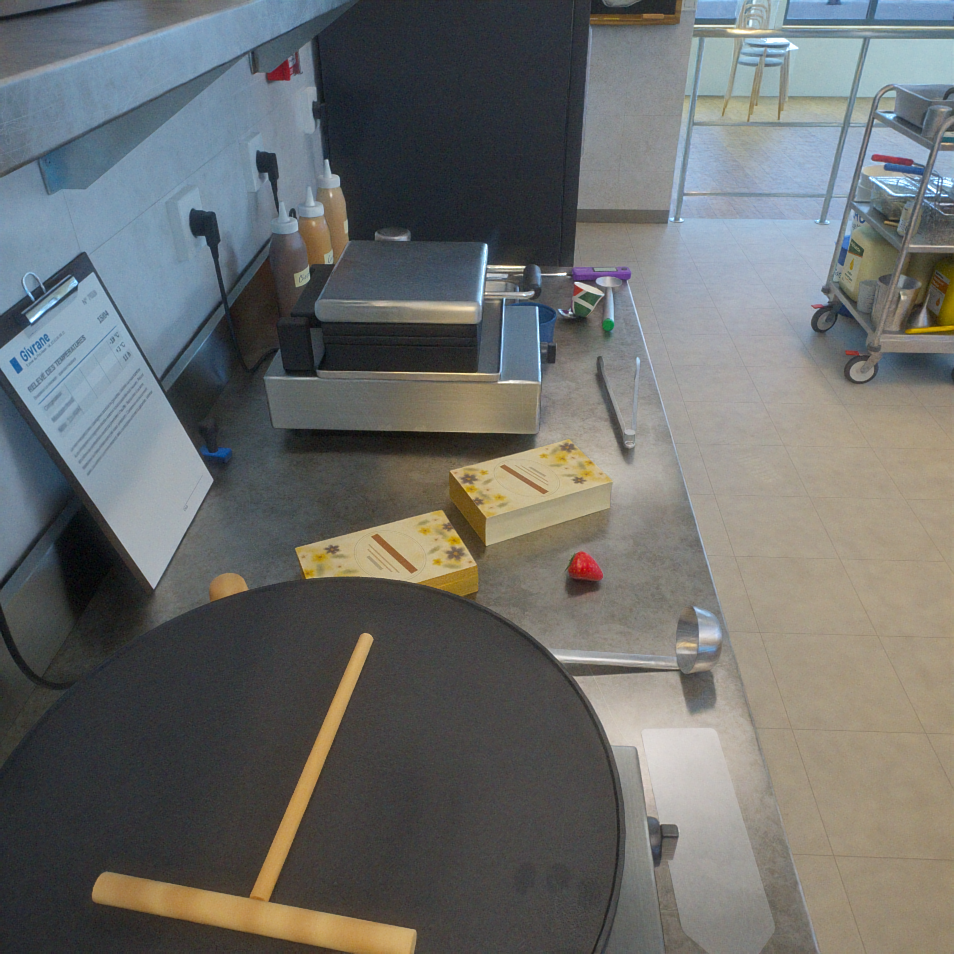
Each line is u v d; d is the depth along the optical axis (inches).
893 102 311.80
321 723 21.59
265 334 56.65
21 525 31.41
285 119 65.87
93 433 33.34
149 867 18.32
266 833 19.00
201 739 21.16
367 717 21.75
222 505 40.28
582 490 38.71
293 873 18.21
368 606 25.24
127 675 22.94
